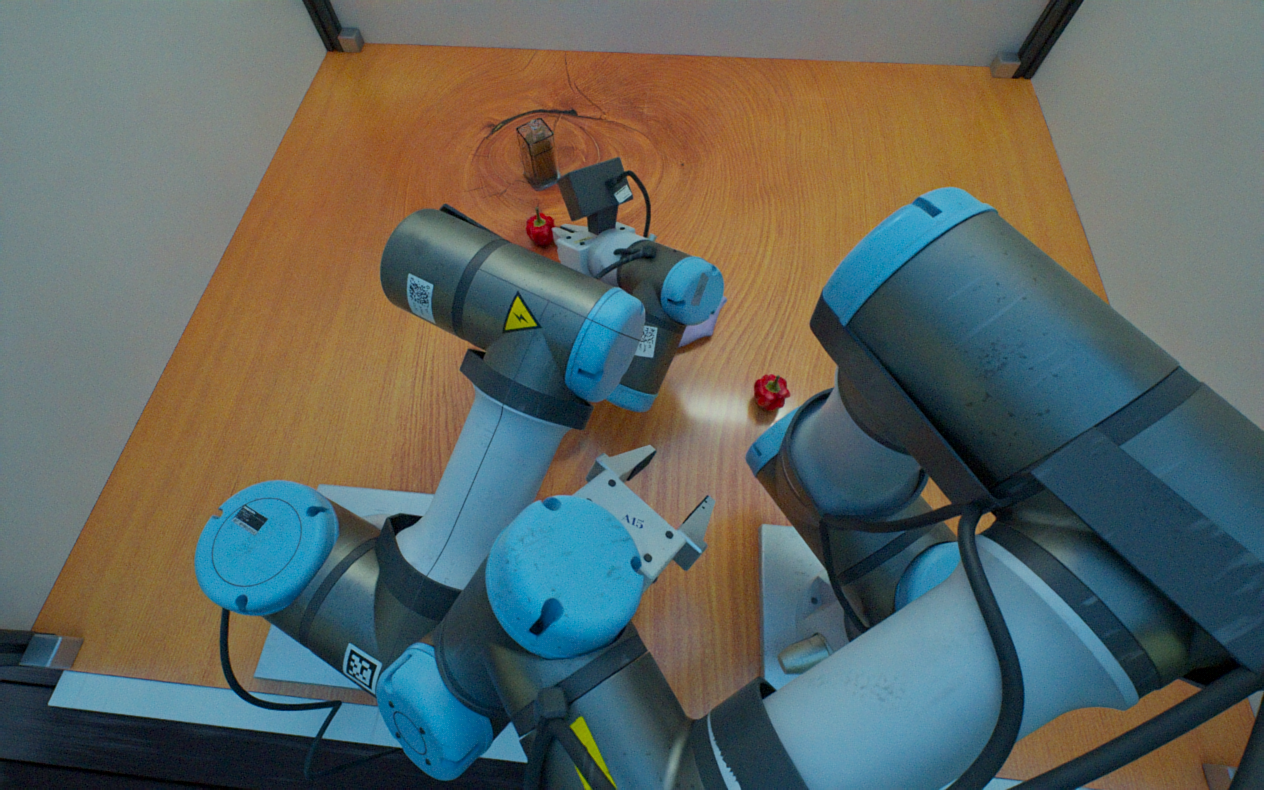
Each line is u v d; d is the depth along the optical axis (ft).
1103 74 2.482
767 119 2.900
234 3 2.537
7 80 1.698
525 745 0.717
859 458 1.009
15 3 1.704
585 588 0.716
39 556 1.891
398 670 0.894
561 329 1.114
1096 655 0.548
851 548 1.305
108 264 2.051
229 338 2.380
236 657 1.830
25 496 1.834
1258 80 1.820
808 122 2.883
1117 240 2.337
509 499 1.201
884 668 0.631
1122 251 2.307
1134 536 0.538
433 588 1.161
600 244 1.992
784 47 3.057
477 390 1.185
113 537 2.015
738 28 2.992
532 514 0.752
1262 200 1.780
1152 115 2.212
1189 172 2.037
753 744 0.633
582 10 2.986
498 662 0.741
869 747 0.602
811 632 1.666
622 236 1.962
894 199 2.638
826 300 0.780
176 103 2.280
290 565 1.241
